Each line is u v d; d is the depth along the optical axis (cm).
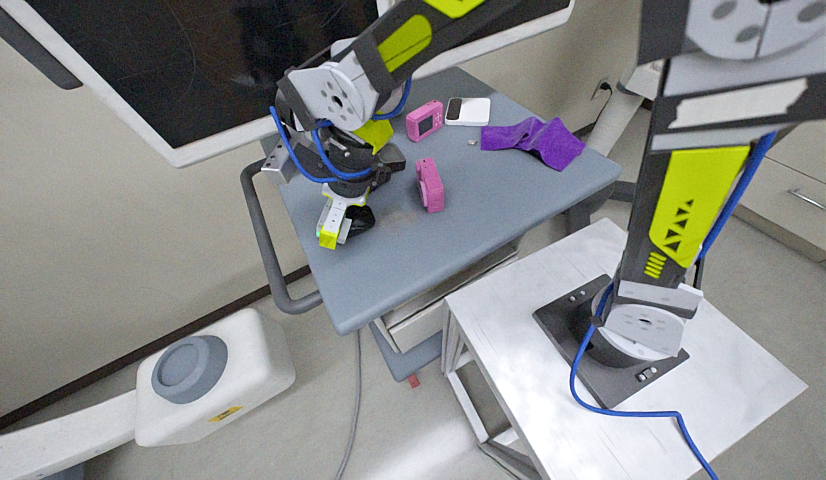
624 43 141.9
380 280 40.7
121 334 112.9
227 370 68.3
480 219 45.5
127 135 68.8
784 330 111.5
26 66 53.7
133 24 27.4
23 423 117.1
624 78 97.1
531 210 45.6
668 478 29.7
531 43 111.7
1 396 105.2
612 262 44.5
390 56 17.7
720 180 14.2
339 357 121.0
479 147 55.9
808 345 107.8
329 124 27.0
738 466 90.2
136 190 78.5
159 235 91.2
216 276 116.2
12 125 58.2
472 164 53.2
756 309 117.0
